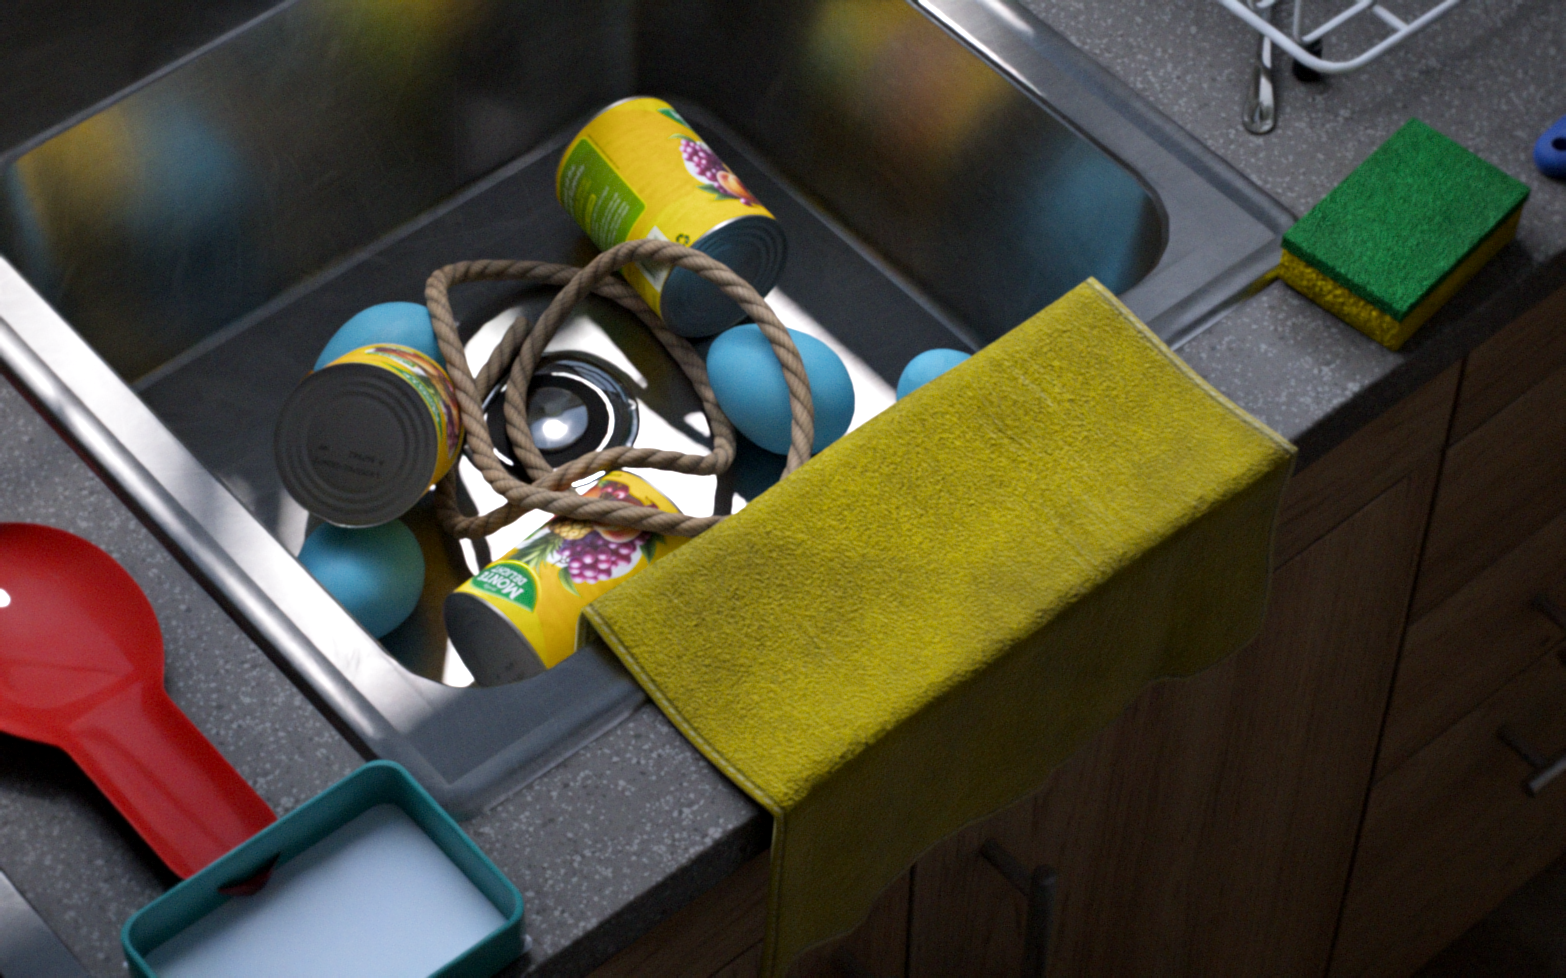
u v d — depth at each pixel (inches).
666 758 56.14
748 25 72.09
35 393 60.90
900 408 60.20
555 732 56.27
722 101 74.25
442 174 72.76
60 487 59.75
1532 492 73.77
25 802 55.64
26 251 65.93
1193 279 62.54
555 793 55.72
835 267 72.07
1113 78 65.72
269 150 69.04
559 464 68.75
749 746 55.98
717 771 55.97
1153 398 60.65
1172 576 59.89
